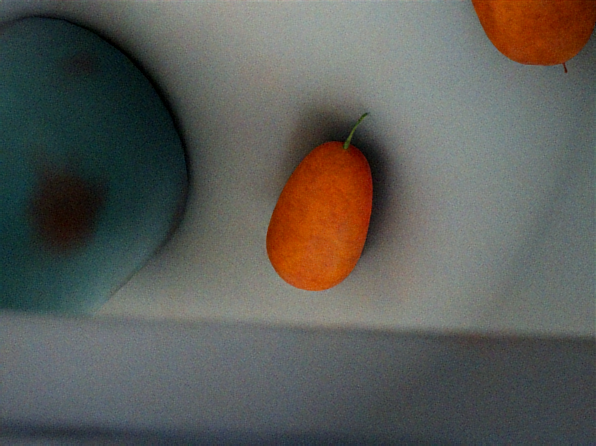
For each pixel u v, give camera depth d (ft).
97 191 0.932
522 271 0.886
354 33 0.892
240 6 0.943
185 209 1.066
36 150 0.906
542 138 0.833
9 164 0.884
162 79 1.020
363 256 0.971
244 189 1.016
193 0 0.967
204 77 0.993
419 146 0.897
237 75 0.972
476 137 0.865
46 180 0.898
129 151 0.969
